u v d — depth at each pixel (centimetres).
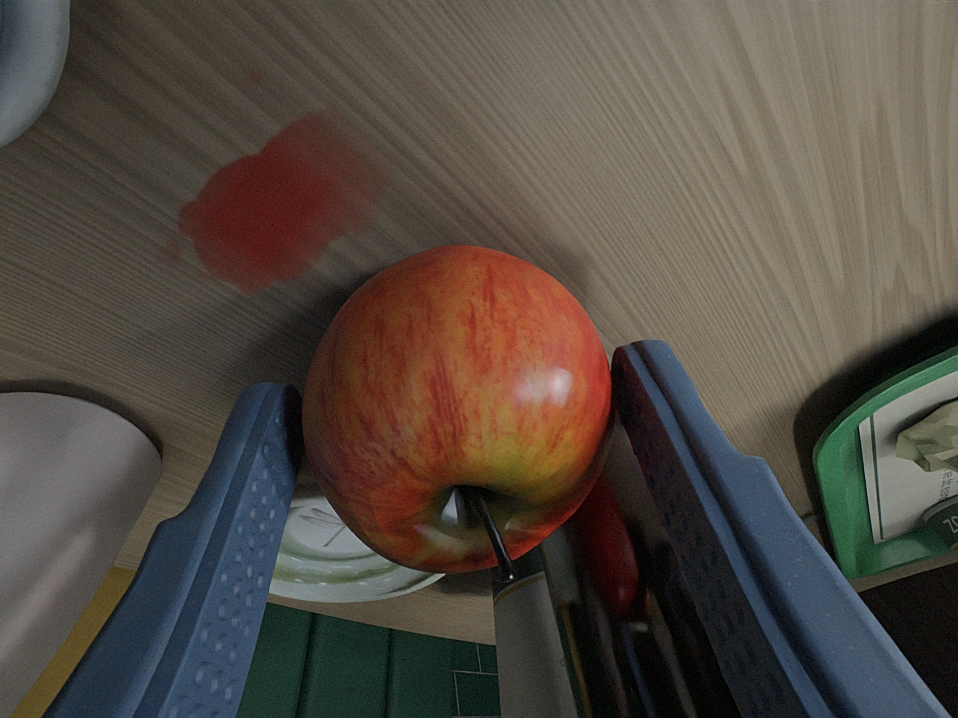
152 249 10.2
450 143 9.8
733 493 6.3
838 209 12.4
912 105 10.7
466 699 97.5
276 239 10.6
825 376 18.0
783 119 10.4
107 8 7.3
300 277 11.4
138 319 11.3
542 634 17.2
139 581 5.9
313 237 10.7
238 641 6.2
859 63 9.8
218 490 7.1
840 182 11.8
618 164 10.7
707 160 10.9
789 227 12.6
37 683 43.2
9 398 11.4
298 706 60.6
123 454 12.4
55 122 8.2
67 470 11.0
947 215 13.2
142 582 5.9
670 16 8.6
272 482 8.2
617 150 10.5
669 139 10.4
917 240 13.7
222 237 10.3
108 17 7.3
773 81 9.8
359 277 11.7
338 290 11.9
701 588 6.4
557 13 8.4
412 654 78.1
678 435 7.4
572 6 8.3
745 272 13.5
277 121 8.9
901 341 17.3
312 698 61.3
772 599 5.1
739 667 5.3
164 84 8.1
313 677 63.1
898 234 13.4
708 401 17.7
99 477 11.6
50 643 9.9
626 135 10.2
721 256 13.0
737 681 5.5
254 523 7.3
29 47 5.8
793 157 11.1
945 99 10.7
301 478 16.9
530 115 9.7
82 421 11.8
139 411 13.5
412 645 79.1
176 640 5.3
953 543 30.2
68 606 10.3
